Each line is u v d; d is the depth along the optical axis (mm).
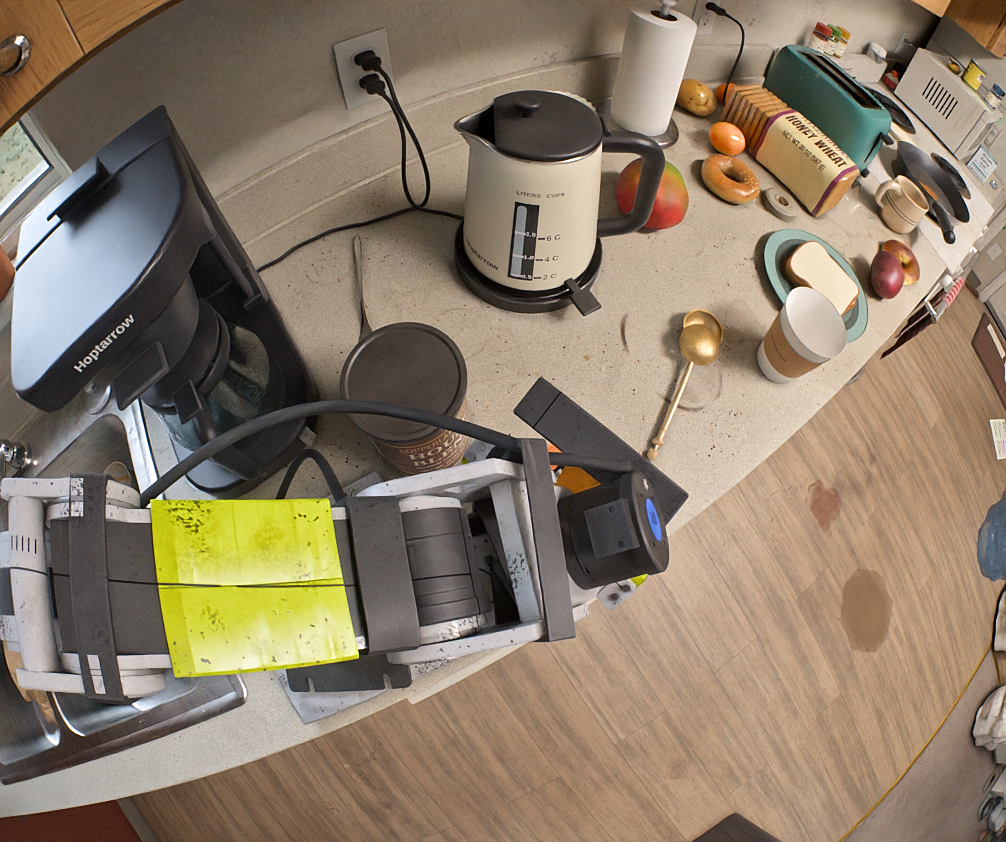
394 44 482
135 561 138
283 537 178
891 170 753
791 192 680
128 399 264
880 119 534
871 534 1379
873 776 1045
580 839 1074
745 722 1191
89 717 434
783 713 1191
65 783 338
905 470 1455
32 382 206
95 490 130
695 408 547
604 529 233
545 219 456
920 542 1357
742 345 575
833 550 1367
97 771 362
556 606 203
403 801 1121
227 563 159
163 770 384
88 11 81
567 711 1230
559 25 560
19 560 102
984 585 1265
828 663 1237
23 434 522
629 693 1245
